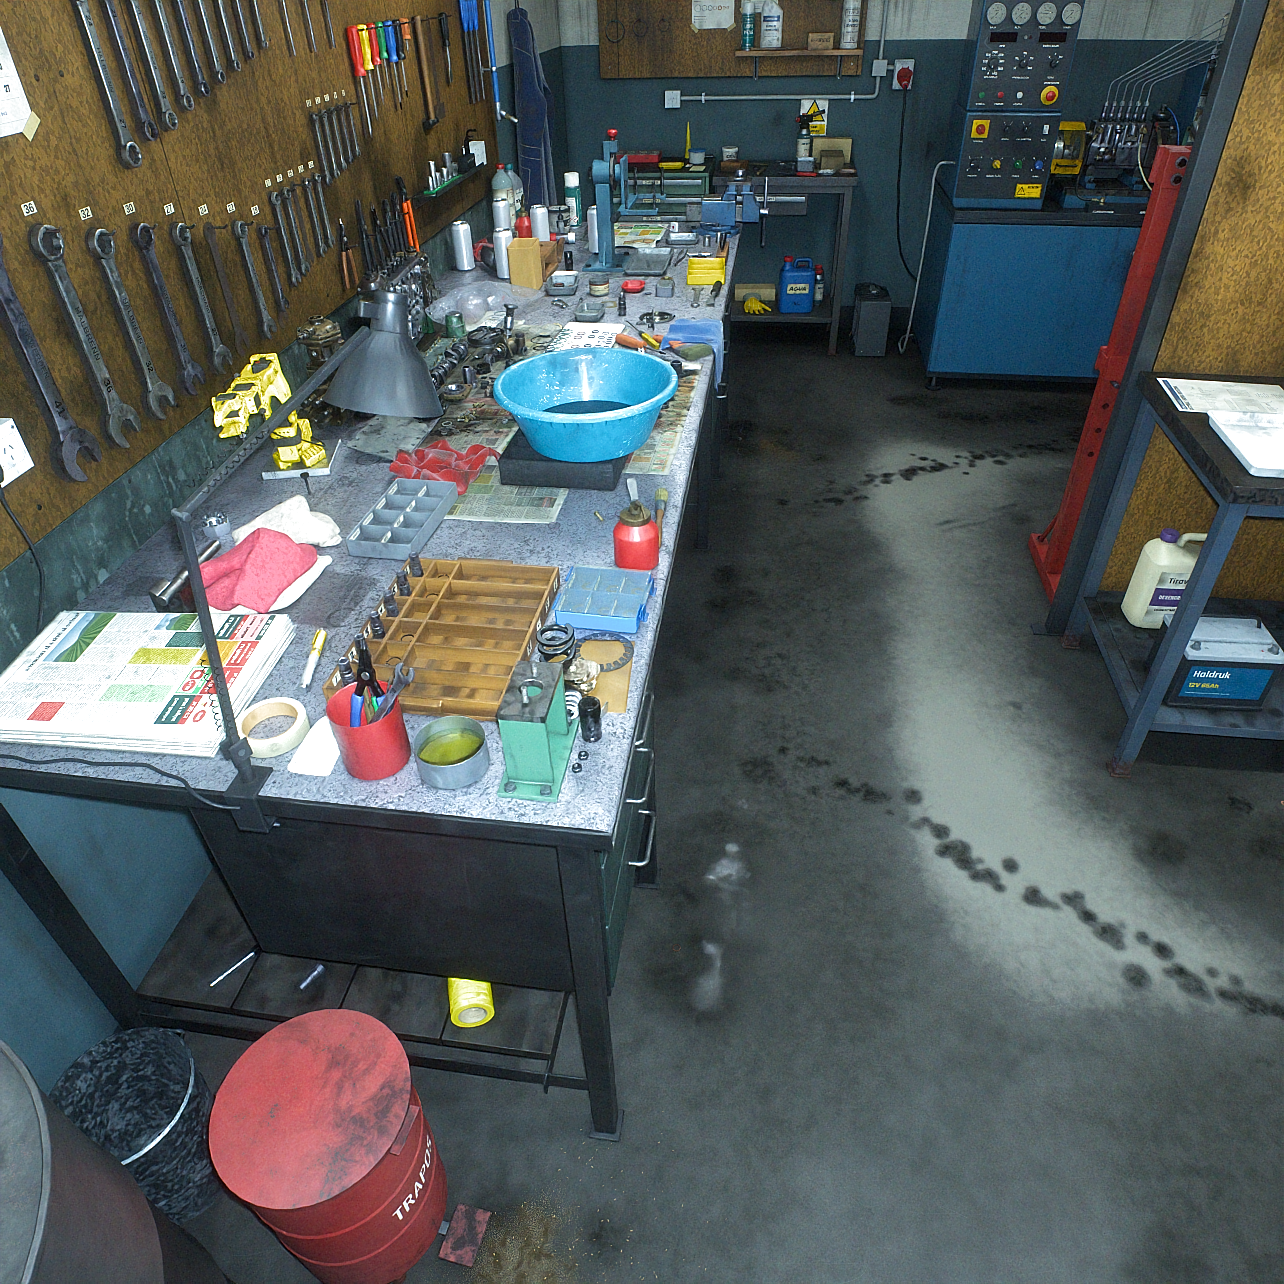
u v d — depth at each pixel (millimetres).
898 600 2988
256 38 1874
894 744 2449
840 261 4531
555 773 1160
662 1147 1631
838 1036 1791
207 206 1762
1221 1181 1543
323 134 2184
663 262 3120
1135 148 3902
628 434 1721
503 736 1102
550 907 1320
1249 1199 1517
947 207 4056
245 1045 1809
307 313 2182
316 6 2100
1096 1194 1537
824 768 2385
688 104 4582
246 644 1355
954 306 4119
